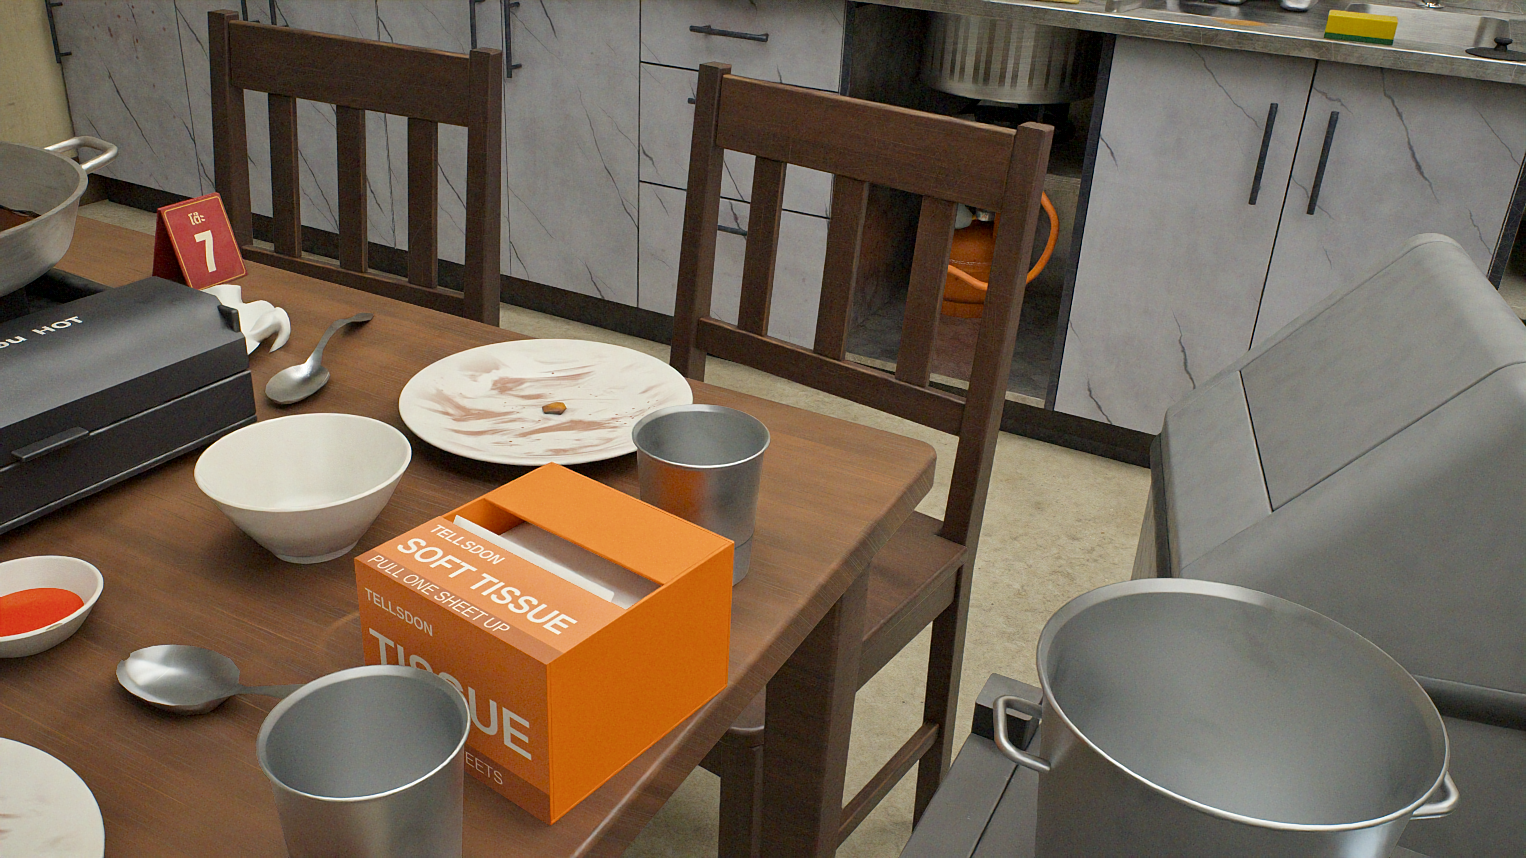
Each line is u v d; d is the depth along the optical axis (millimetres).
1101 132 2243
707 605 598
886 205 2768
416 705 508
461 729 487
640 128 2681
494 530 640
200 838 531
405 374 950
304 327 1020
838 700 927
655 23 2573
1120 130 2227
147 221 3533
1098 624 593
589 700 542
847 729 969
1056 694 582
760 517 789
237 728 592
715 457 742
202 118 3281
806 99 1346
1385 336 977
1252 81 2100
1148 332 2337
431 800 460
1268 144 2086
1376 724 555
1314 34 2035
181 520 752
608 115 2706
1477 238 2032
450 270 3159
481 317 1505
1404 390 895
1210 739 621
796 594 715
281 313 981
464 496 793
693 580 581
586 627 534
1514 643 858
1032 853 642
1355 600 873
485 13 2755
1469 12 2380
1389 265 1071
